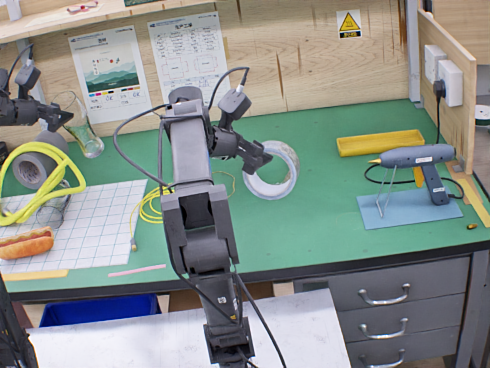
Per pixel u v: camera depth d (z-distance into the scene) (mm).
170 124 900
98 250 1297
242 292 1735
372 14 1606
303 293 1193
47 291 1200
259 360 1053
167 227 744
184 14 1614
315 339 1077
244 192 1419
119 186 1533
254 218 1319
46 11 1583
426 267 1202
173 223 743
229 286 830
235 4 1598
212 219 773
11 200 1561
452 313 1278
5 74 1096
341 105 1763
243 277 1169
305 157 1521
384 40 1647
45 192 1402
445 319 1289
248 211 1347
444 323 1296
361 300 1251
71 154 1753
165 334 1147
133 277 1199
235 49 1671
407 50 1661
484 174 1361
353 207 1297
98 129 1810
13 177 1685
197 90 1019
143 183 1528
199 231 775
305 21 1623
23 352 983
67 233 1375
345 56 1677
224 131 1036
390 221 1228
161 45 1663
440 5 1564
